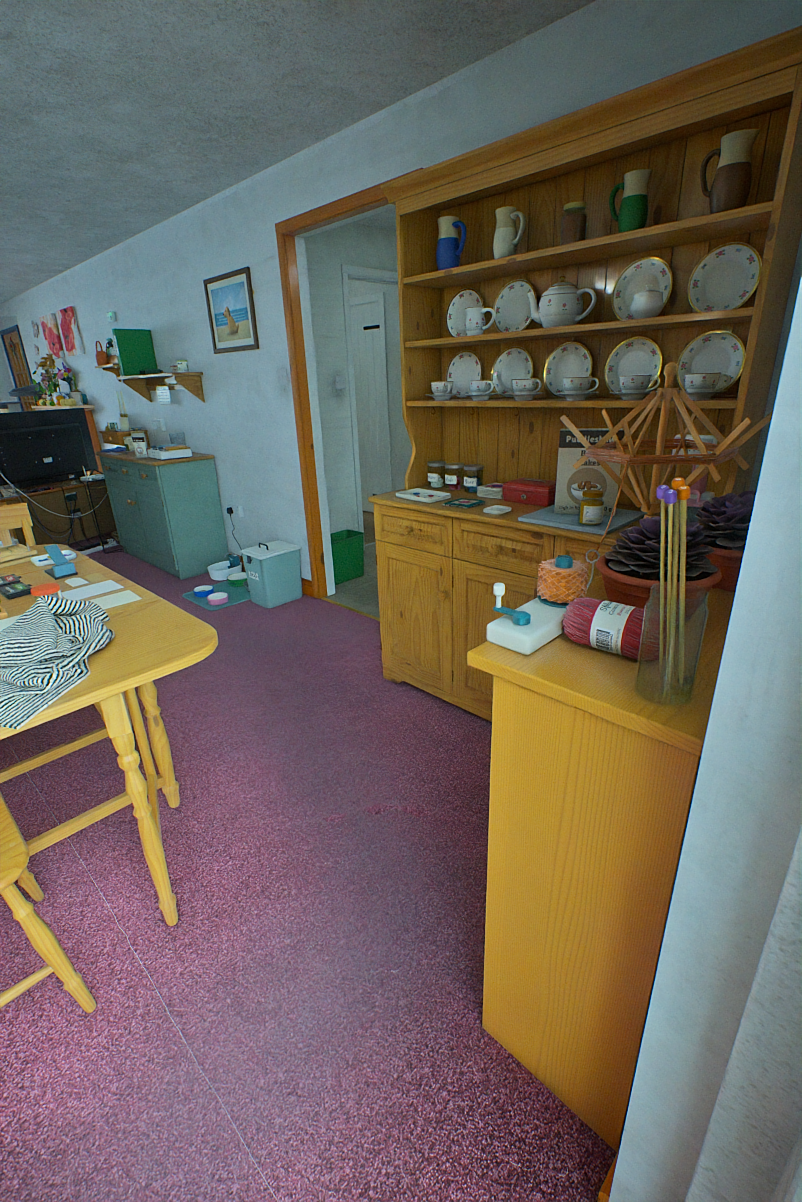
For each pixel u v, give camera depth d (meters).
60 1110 1.068
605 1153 0.981
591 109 1.427
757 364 1.414
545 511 1.846
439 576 2.127
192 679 2.624
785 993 0.496
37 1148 1.016
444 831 1.689
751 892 0.543
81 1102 1.079
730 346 1.574
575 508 1.786
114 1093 1.091
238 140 2.418
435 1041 1.156
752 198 1.457
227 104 2.105
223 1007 1.234
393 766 1.982
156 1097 1.082
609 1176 0.880
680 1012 0.649
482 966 1.299
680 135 1.506
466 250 2.079
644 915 0.783
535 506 1.974
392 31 1.702
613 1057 0.915
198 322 3.605
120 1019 1.218
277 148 2.516
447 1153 0.988
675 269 1.625
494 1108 1.047
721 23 1.425
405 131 2.150
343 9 1.593
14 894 1.098
